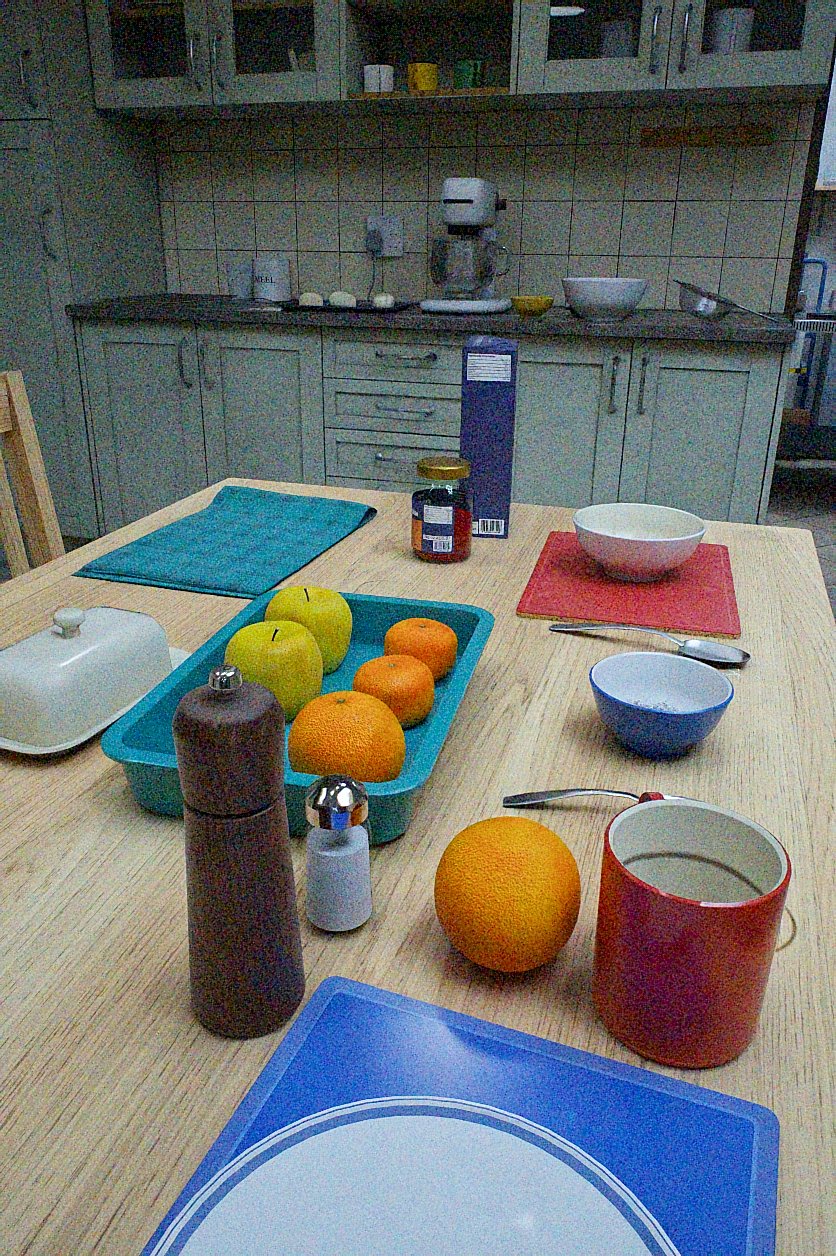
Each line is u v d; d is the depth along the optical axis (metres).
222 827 0.399
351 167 2.992
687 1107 0.400
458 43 2.749
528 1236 0.340
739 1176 0.371
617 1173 0.372
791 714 0.746
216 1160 0.375
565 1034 0.444
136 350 2.855
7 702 0.673
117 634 0.733
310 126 2.984
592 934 0.508
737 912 0.389
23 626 0.899
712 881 0.468
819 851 0.579
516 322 2.437
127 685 0.733
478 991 0.469
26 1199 0.366
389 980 0.475
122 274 3.083
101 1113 0.402
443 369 2.588
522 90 2.476
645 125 2.701
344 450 2.766
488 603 0.967
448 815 0.612
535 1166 0.360
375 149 2.950
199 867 0.411
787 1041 0.441
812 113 2.569
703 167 2.695
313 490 1.391
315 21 2.569
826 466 4.960
